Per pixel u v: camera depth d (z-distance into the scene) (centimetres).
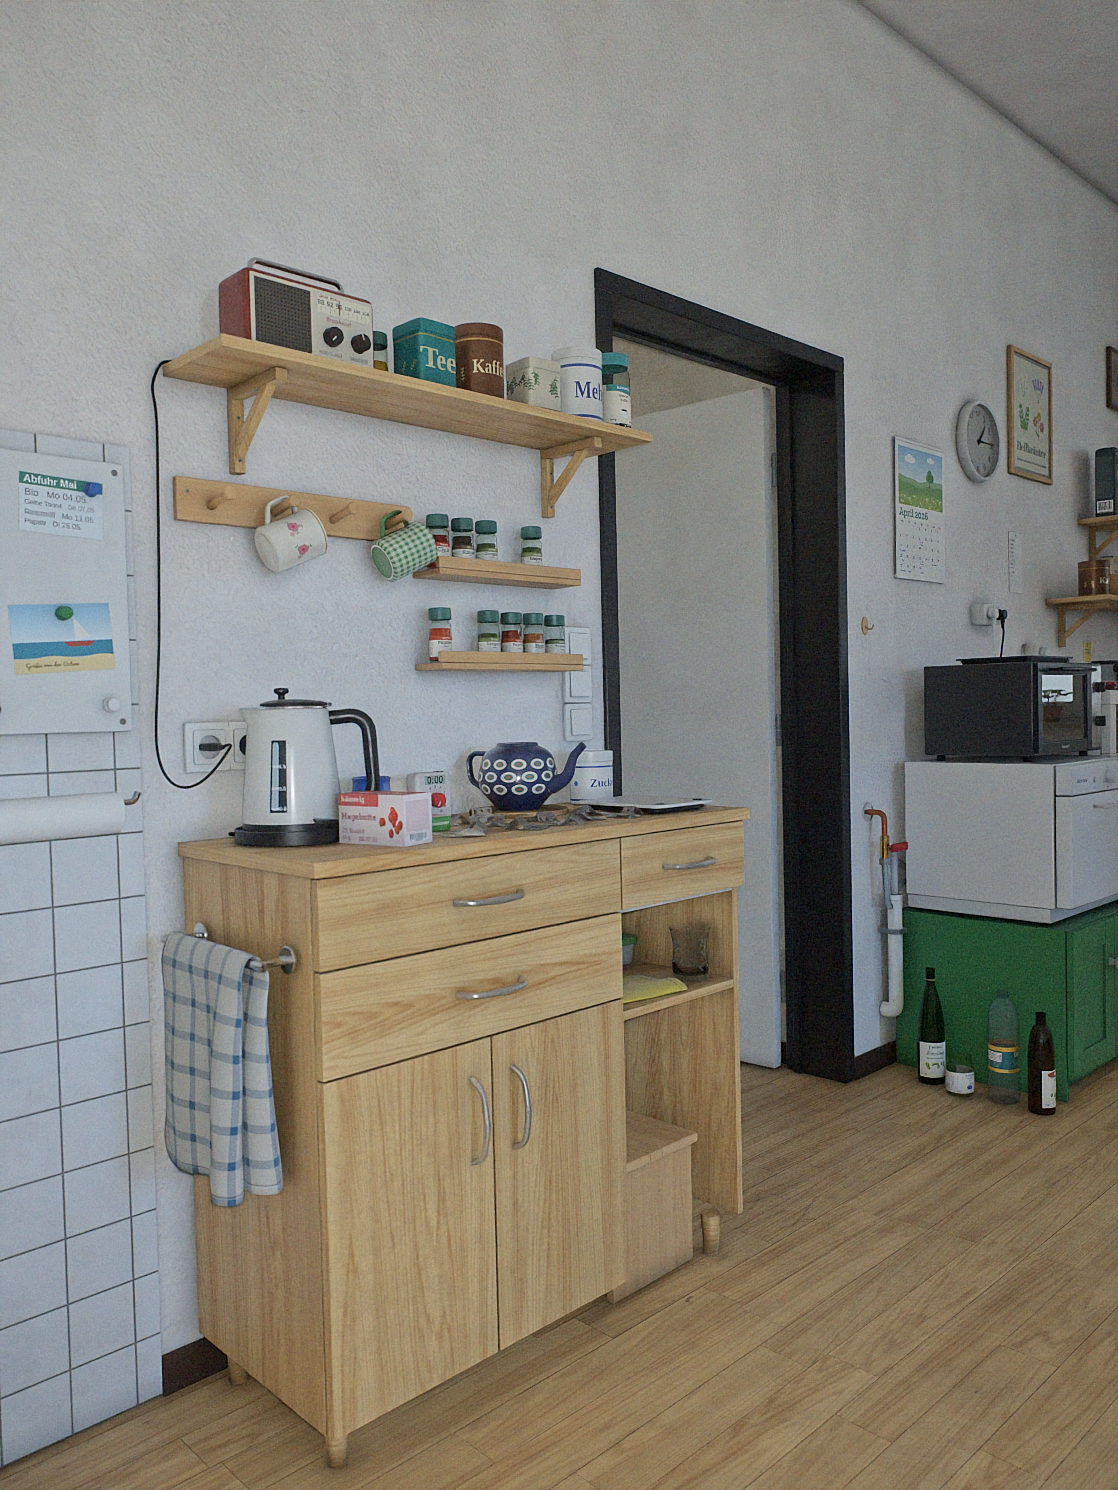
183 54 180.8
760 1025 333.1
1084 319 434.5
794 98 298.9
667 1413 171.5
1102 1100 300.3
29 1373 164.9
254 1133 155.4
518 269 231.2
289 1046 158.2
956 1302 201.2
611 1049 191.9
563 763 241.1
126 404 174.8
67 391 168.5
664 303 261.1
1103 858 312.9
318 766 173.2
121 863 173.9
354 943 155.7
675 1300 204.1
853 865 321.7
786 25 296.2
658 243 261.3
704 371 350.5
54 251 167.1
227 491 177.3
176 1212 181.3
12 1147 163.1
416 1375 163.6
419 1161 163.7
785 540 324.2
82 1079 170.0
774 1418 169.7
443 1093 166.7
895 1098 305.5
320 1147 153.6
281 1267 162.3
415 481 213.4
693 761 345.1
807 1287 207.6
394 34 209.3
